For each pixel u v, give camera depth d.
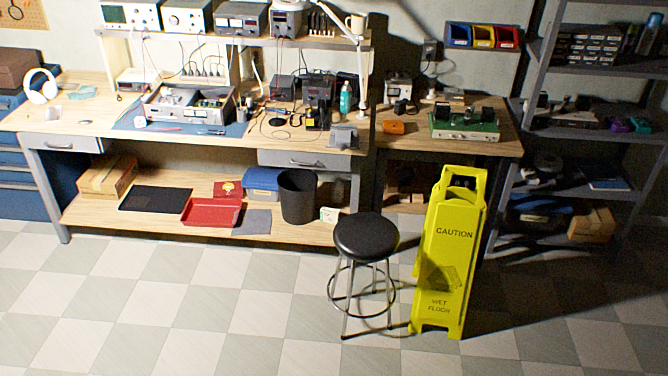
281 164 2.561
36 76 2.964
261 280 2.936
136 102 2.773
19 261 3.008
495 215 2.789
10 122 2.570
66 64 3.109
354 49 2.567
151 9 2.556
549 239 3.080
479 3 2.668
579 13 2.652
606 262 3.129
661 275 3.052
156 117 2.576
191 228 2.988
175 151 3.428
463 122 2.535
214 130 2.538
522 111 2.810
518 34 2.746
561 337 2.667
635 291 2.943
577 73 2.423
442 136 2.519
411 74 2.941
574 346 2.625
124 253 3.084
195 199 3.149
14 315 2.691
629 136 2.617
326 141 2.501
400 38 2.819
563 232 3.136
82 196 3.184
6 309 2.721
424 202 2.895
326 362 2.510
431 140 2.534
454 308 2.544
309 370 2.472
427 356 2.553
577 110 2.698
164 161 3.488
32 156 2.732
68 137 2.583
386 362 2.519
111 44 2.788
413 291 2.899
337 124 2.411
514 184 2.890
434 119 2.517
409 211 2.828
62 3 2.879
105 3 2.548
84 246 3.124
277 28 2.550
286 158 2.536
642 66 2.449
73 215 3.055
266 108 2.564
